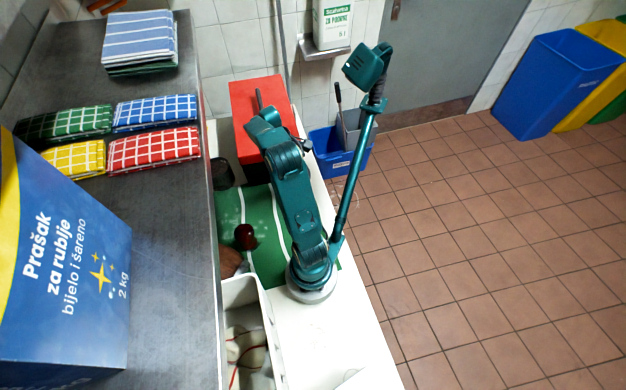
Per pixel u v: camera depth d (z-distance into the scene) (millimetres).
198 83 656
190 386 323
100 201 473
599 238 1808
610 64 1779
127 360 341
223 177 953
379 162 2226
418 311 1596
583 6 1941
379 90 678
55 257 280
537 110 2083
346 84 1908
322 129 2081
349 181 718
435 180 2104
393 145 2325
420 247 1808
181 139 523
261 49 1581
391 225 1904
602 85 1956
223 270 686
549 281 1670
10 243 241
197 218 447
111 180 497
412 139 2353
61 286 277
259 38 1533
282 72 1719
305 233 557
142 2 1301
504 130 2360
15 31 667
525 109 2166
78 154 506
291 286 743
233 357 657
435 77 2068
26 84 641
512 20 1873
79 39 770
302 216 543
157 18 746
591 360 1459
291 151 478
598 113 2268
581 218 1889
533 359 1462
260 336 692
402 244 1823
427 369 1444
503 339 1511
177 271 399
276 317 747
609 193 1986
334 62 1757
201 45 1491
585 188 2017
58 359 253
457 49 1929
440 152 2257
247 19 1449
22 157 281
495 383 1409
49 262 272
